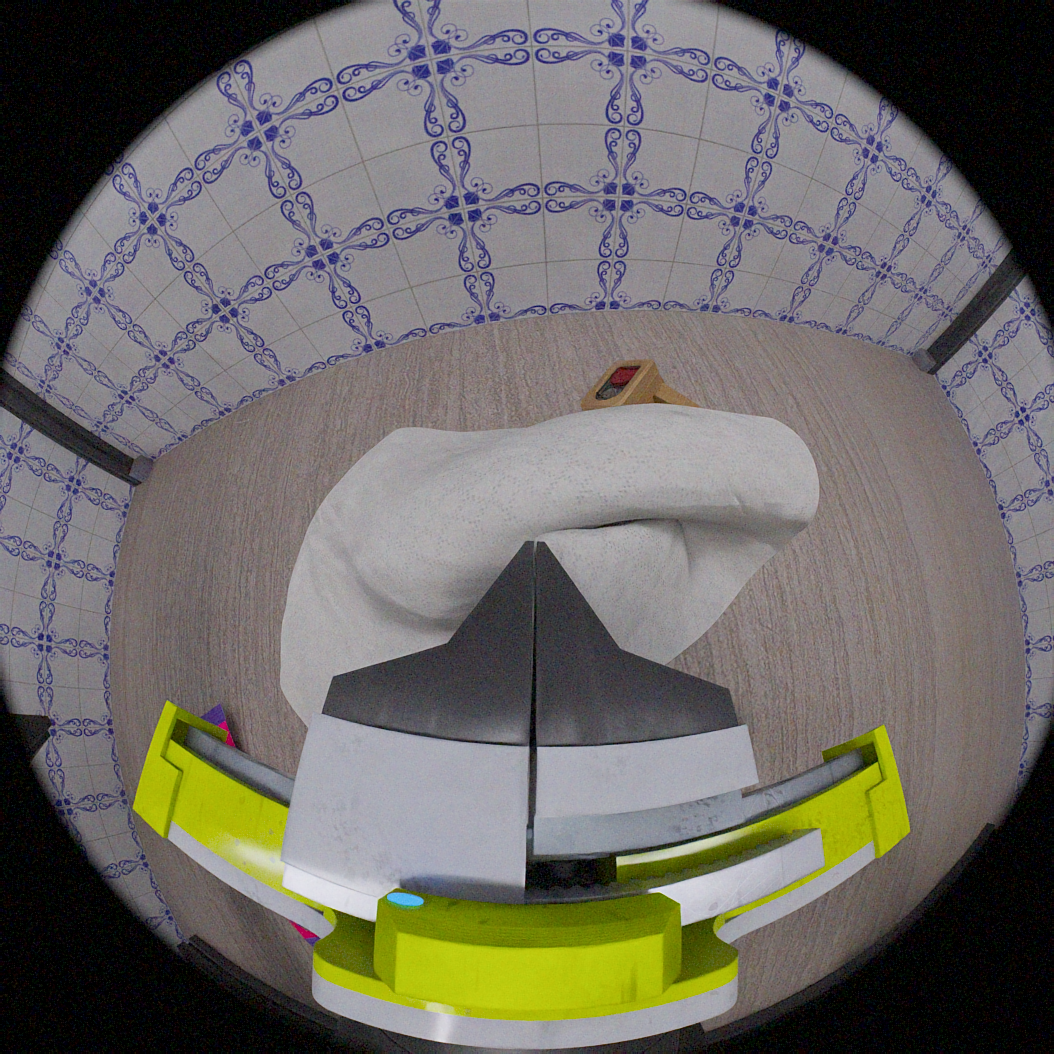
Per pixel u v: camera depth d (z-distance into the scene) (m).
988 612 0.106
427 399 0.213
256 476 0.208
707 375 0.206
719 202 0.128
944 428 0.181
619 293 0.216
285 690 0.142
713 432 0.101
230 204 0.074
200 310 0.129
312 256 0.138
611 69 0.050
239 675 0.155
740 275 0.187
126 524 0.220
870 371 0.209
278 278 0.142
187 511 0.207
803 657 0.138
